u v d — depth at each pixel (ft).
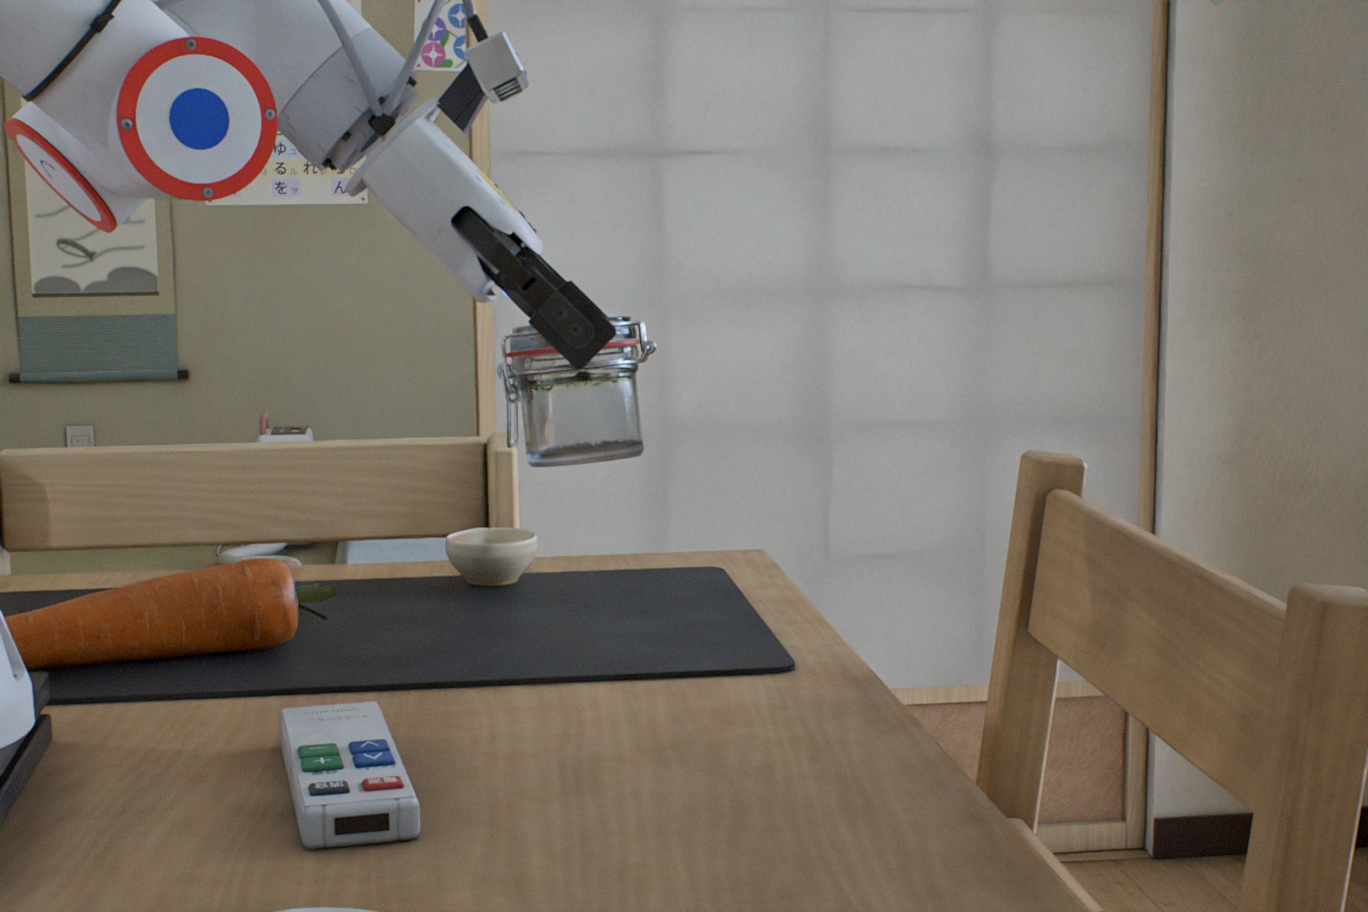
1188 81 9.453
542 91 9.134
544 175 9.193
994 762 4.204
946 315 9.554
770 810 3.250
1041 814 10.059
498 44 3.566
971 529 9.734
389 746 3.378
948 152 9.435
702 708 3.853
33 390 18.368
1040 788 4.227
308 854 3.062
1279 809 2.858
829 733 3.679
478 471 5.573
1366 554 9.945
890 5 9.292
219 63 3.186
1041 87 9.449
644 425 9.435
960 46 9.366
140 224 18.247
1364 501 9.900
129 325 18.374
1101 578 3.745
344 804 3.084
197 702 3.926
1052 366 9.665
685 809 3.258
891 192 9.427
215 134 3.197
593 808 3.267
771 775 3.433
